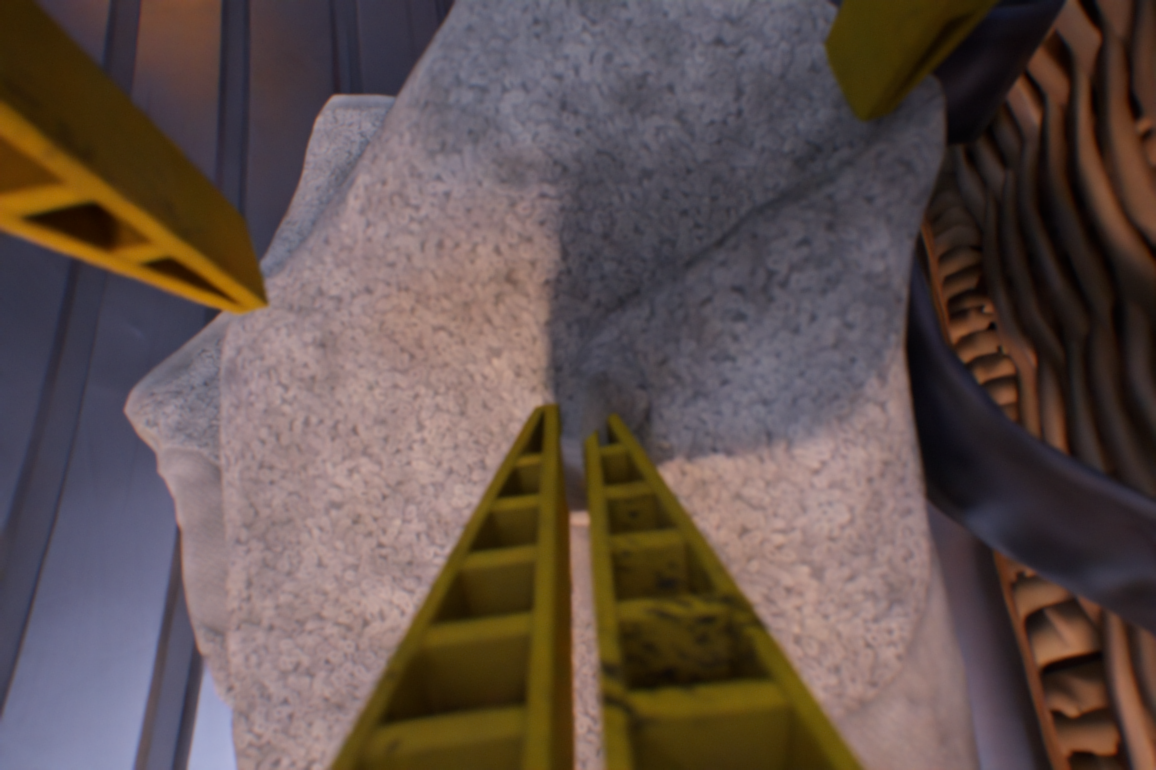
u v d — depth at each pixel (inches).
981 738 5.53
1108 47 5.07
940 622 4.52
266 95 9.62
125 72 10.41
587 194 4.48
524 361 4.65
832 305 3.70
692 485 4.28
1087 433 4.91
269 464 5.12
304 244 5.38
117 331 8.00
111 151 2.58
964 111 5.91
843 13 3.80
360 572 5.05
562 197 4.43
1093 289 4.97
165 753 6.25
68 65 2.54
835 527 3.91
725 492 4.15
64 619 6.56
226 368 5.75
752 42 4.55
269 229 8.55
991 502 4.22
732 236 3.91
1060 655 5.14
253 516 5.17
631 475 3.80
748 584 4.14
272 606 5.05
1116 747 4.87
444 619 2.85
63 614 6.58
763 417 3.88
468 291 4.51
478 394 4.78
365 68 9.74
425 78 4.67
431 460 4.94
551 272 4.44
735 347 3.84
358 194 4.86
